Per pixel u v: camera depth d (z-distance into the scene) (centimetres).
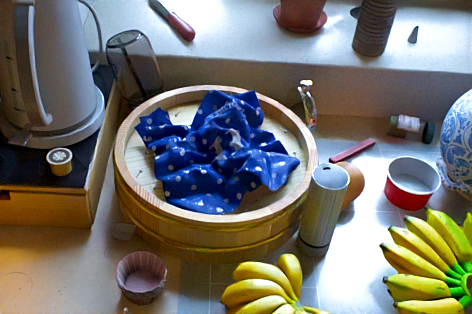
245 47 108.2
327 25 116.8
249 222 79.3
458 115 92.5
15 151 86.2
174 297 80.0
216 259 83.7
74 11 79.3
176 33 110.4
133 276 79.9
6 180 81.5
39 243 85.4
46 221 86.1
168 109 100.1
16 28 71.1
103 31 109.1
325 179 77.9
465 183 93.3
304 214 83.2
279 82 108.6
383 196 97.6
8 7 73.8
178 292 80.6
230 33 111.8
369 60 107.8
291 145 95.1
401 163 98.9
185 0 120.7
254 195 85.8
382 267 86.2
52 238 86.3
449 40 115.6
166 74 107.5
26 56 71.4
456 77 107.4
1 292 78.7
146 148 92.1
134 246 86.2
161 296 80.0
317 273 84.6
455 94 110.3
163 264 78.6
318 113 113.8
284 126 98.7
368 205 95.8
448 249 82.7
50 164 82.1
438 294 76.5
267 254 86.6
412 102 111.7
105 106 95.9
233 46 108.2
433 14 123.7
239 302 71.9
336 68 106.2
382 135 110.4
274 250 87.3
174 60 105.2
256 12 118.9
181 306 78.8
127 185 82.8
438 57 110.3
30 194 82.1
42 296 78.7
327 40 112.3
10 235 86.1
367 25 104.9
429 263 80.5
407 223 86.6
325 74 107.2
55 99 83.1
